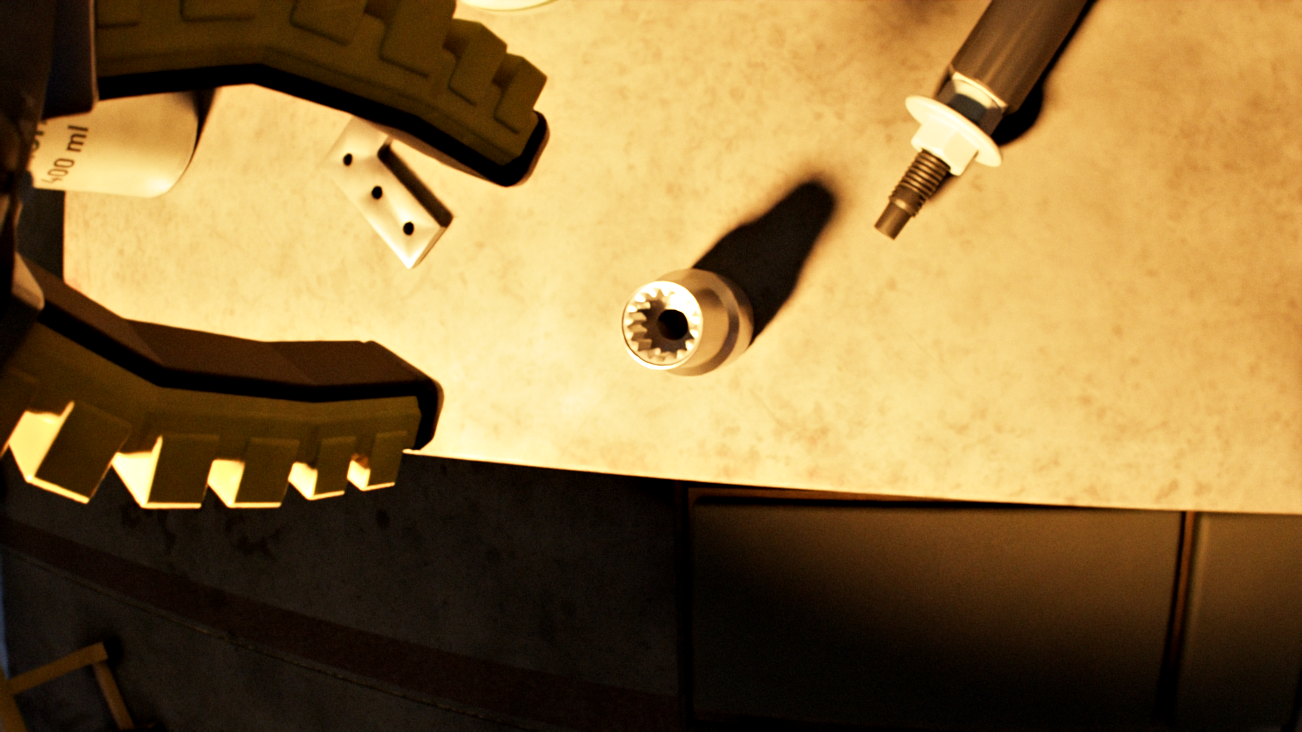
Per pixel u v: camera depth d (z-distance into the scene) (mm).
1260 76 169
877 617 948
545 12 243
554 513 1206
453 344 266
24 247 1711
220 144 300
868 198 214
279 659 1472
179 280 316
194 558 1537
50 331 74
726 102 226
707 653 1033
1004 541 884
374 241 274
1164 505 191
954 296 208
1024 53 172
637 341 196
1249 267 177
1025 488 206
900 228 195
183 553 1550
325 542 1384
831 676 975
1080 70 189
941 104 177
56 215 1640
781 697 1002
